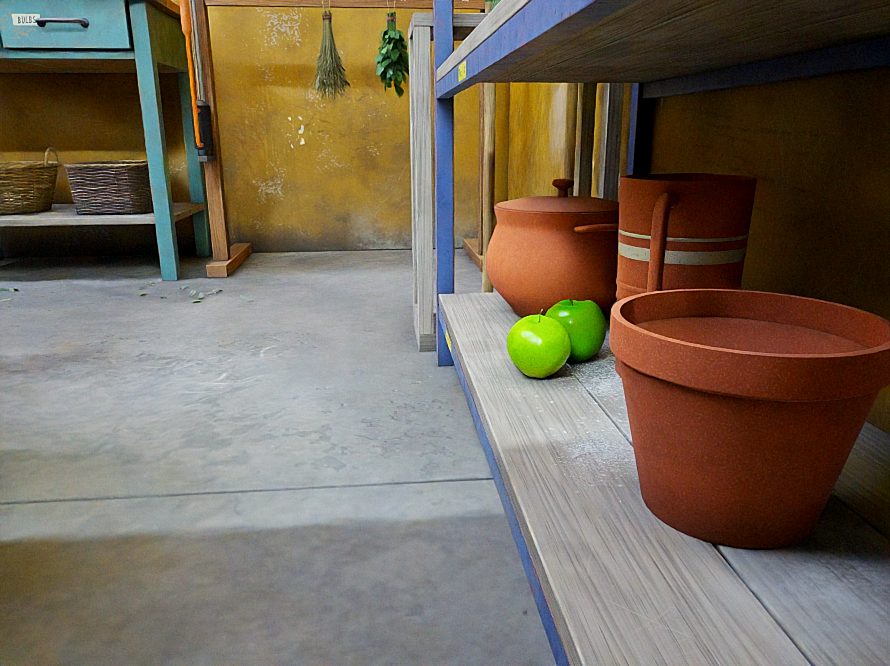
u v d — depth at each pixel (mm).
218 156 2094
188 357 1363
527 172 2256
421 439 991
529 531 509
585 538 495
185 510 806
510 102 2503
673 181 710
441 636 602
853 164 709
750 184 723
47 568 699
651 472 506
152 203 2154
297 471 898
